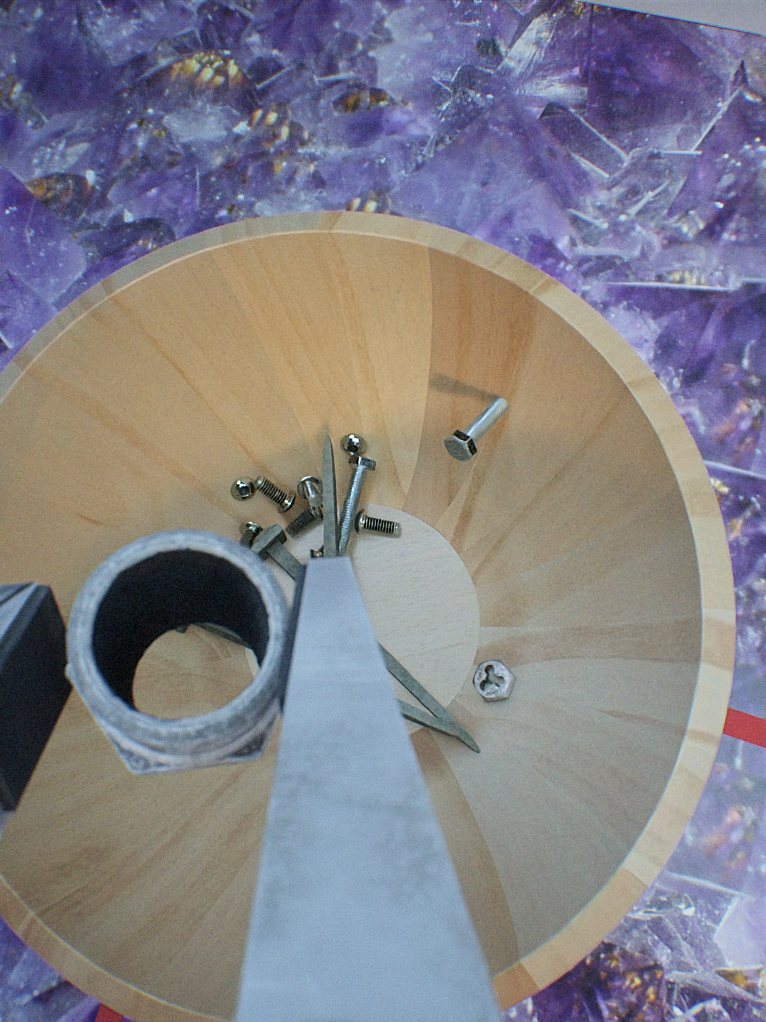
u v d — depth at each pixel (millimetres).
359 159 468
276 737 393
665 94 454
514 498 379
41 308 473
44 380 298
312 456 409
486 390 348
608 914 232
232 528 411
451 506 404
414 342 344
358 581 405
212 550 124
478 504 397
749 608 393
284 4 497
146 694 371
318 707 102
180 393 355
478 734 378
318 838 84
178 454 376
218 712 115
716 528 251
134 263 295
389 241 283
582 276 438
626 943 369
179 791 351
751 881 369
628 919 371
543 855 288
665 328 426
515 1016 369
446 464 397
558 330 278
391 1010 67
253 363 359
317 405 387
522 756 350
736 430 411
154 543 122
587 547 343
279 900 78
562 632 361
